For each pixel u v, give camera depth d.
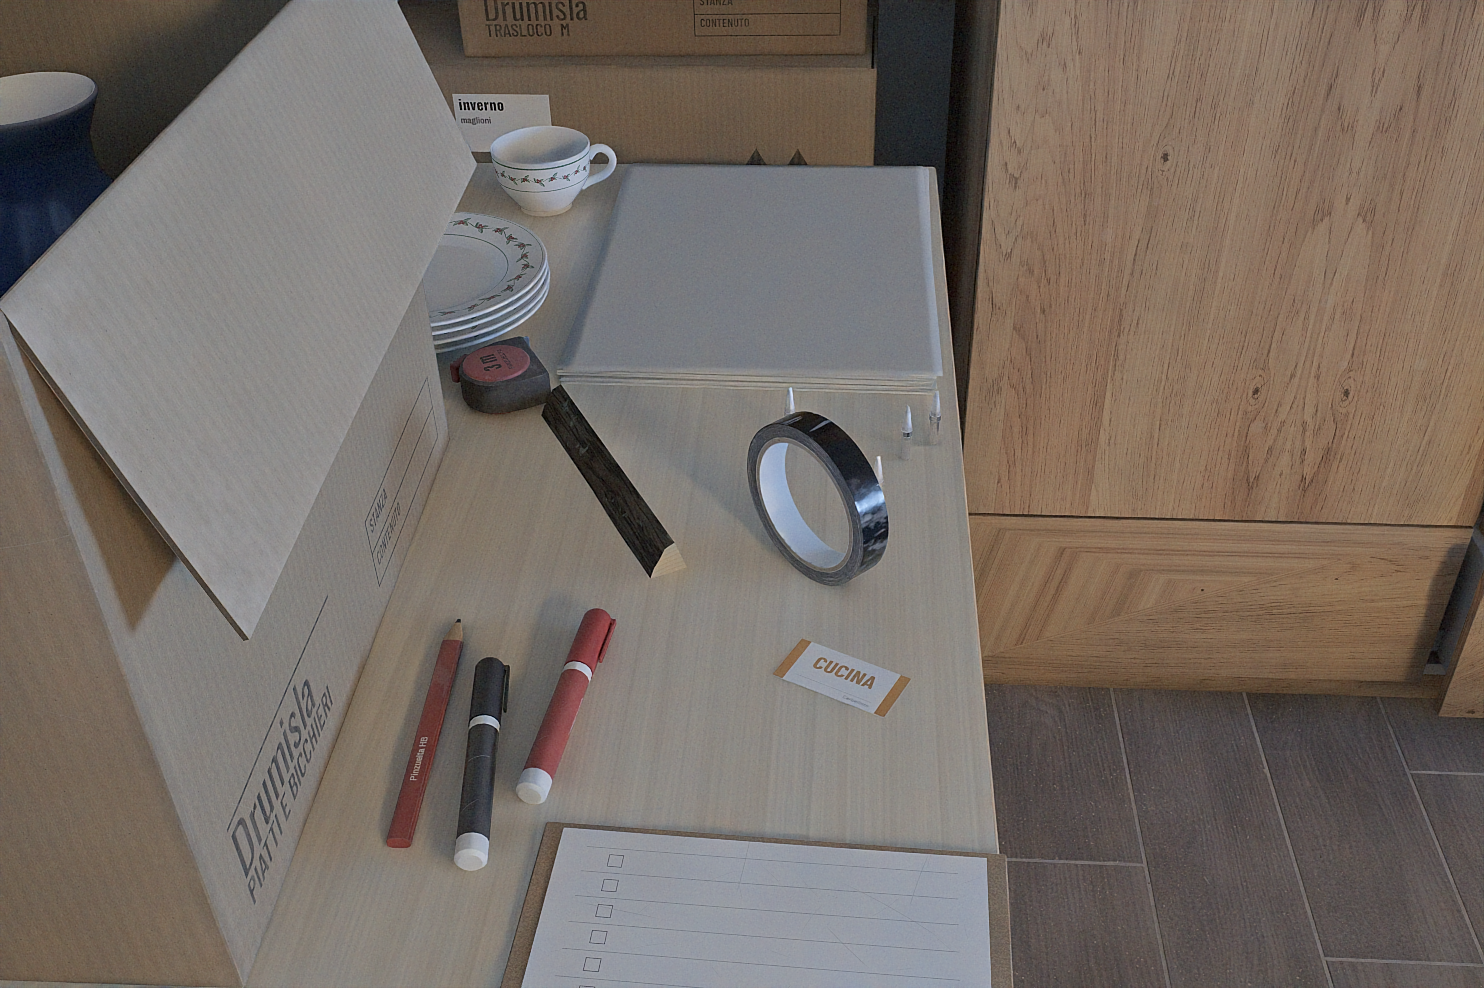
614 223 1.260
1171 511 1.669
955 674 0.808
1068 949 1.576
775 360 1.064
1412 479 1.619
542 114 1.613
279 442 0.584
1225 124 1.393
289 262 0.630
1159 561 1.713
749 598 0.865
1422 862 1.661
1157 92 1.379
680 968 0.649
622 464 0.983
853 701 0.791
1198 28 1.341
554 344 1.119
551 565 0.895
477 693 0.779
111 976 0.648
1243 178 1.424
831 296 1.143
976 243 1.510
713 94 1.583
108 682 0.536
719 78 1.572
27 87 0.807
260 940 0.667
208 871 0.608
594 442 0.970
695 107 1.593
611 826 0.718
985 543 1.716
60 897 0.615
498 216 1.311
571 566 0.894
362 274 0.694
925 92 1.992
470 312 1.075
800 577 0.880
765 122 1.598
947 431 1.008
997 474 1.656
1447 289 1.478
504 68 1.586
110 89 0.865
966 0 1.723
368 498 0.824
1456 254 1.455
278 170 0.641
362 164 0.725
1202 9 1.330
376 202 0.730
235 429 0.556
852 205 1.280
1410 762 1.787
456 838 0.704
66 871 0.605
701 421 1.025
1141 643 1.791
